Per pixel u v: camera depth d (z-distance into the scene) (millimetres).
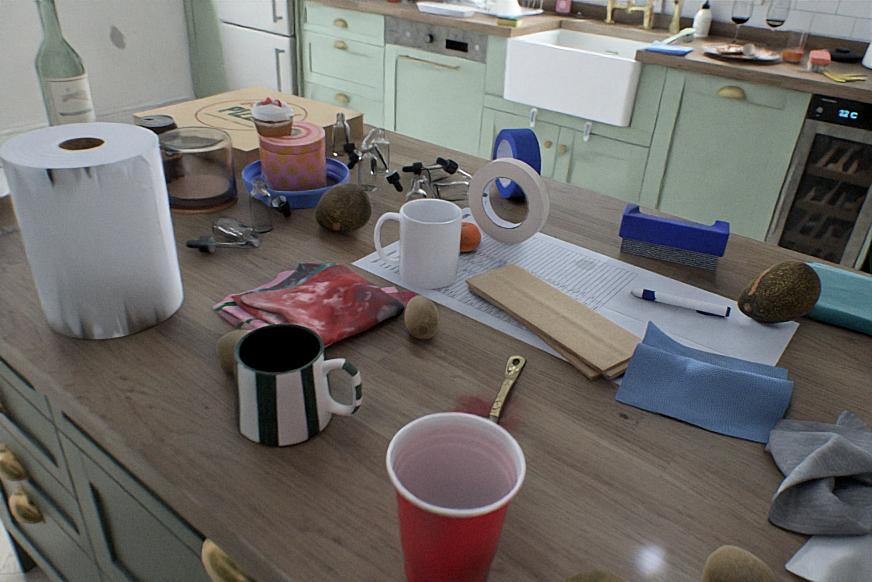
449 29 3003
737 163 2458
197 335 773
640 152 2663
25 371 741
